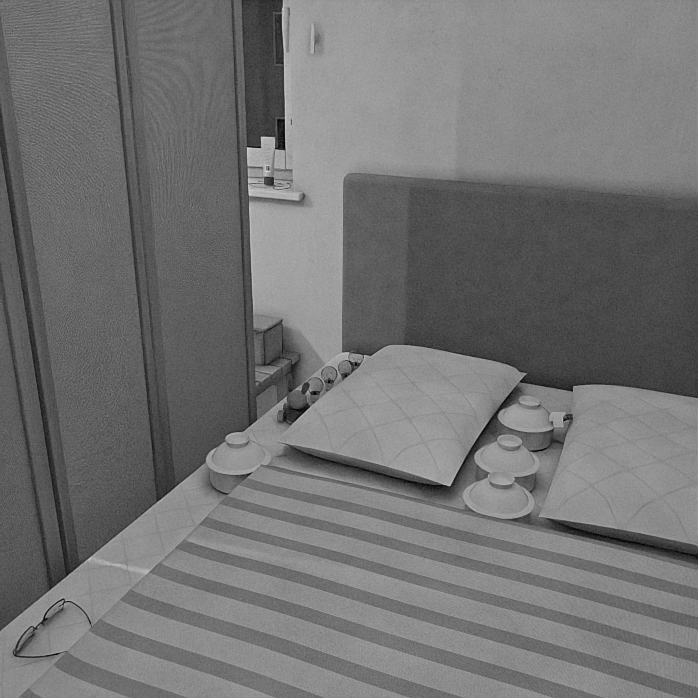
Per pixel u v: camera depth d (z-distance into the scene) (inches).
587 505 58.83
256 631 45.36
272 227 98.85
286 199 95.19
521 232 82.87
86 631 50.22
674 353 80.62
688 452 63.61
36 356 52.19
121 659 43.21
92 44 56.82
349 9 85.49
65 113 53.88
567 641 44.85
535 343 86.43
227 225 79.74
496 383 78.31
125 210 64.06
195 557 51.81
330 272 97.62
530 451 68.22
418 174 88.63
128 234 64.94
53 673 42.31
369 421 68.94
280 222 98.13
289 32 95.04
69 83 54.11
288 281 100.60
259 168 103.89
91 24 56.47
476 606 47.56
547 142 81.71
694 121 75.48
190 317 76.23
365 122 89.12
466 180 86.60
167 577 49.83
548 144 81.74
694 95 74.74
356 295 93.62
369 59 86.46
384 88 86.87
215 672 42.38
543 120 81.13
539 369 87.27
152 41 64.62
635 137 78.10
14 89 47.90
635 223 77.87
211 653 43.69
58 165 53.48
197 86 71.30
